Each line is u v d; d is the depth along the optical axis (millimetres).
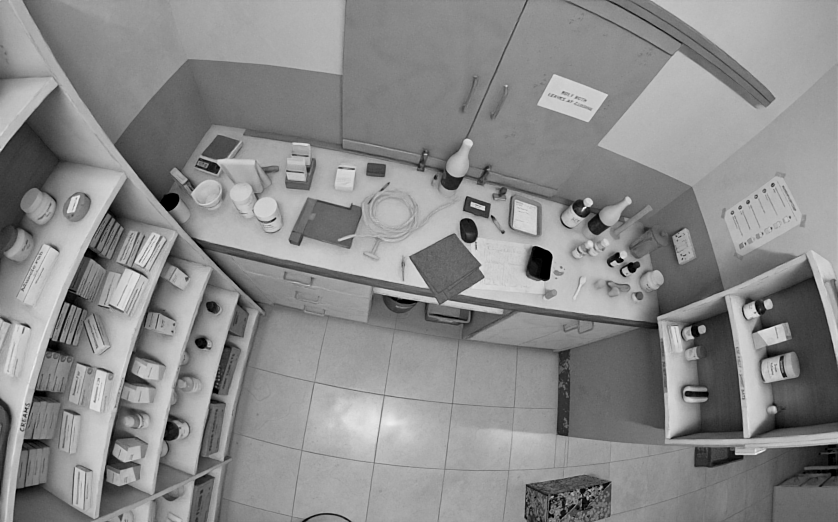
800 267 545
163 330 824
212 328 1214
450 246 1155
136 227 744
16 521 194
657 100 858
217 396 1344
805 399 502
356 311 1551
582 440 1746
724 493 1645
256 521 1184
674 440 780
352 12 734
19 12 170
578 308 1159
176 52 814
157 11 646
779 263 710
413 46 823
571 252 1275
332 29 815
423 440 1600
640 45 684
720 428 761
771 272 610
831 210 534
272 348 1654
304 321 1769
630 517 1512
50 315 356
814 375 499
